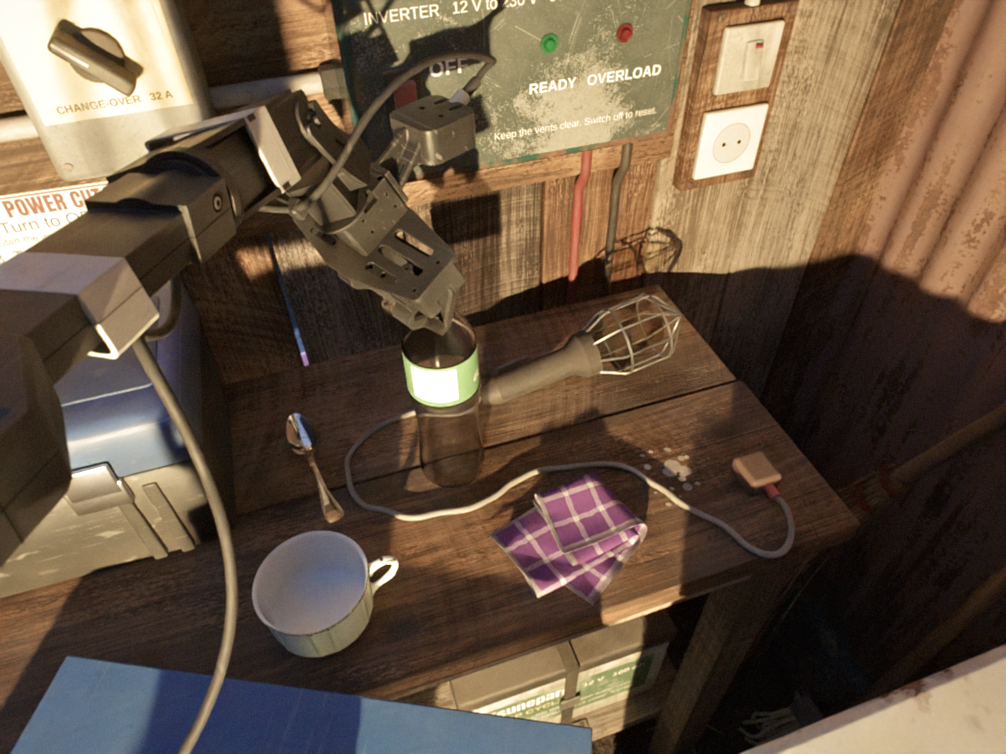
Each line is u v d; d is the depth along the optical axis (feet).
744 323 3.640
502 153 2.068
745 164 2.789
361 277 1.532
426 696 3.798
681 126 2.686
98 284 0.754
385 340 2.934
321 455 2.414
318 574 2.057
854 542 4.116
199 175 0.992
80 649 1.924
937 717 1.559
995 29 2.562
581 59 1.948
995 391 2.929
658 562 2.084
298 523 2.211
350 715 1.707
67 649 1.925
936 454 2.786
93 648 1.926
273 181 1.206
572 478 2.317
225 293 2.539
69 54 1.551
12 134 1.848
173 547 2.124
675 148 2.747
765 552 2.078
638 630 3.284
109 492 1.843
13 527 0.537
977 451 3.134
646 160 2.653
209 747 1.660
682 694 3.309
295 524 2.208
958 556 3.365
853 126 2.967
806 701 3.810
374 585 1.988
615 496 2.216
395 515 2.207
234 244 2.421
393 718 1.700
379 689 1.851
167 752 1.653
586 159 2.513
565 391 2.614
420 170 2.019
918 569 3.624
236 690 1.756
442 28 1.772
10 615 2.001
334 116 2.162
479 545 2.140
